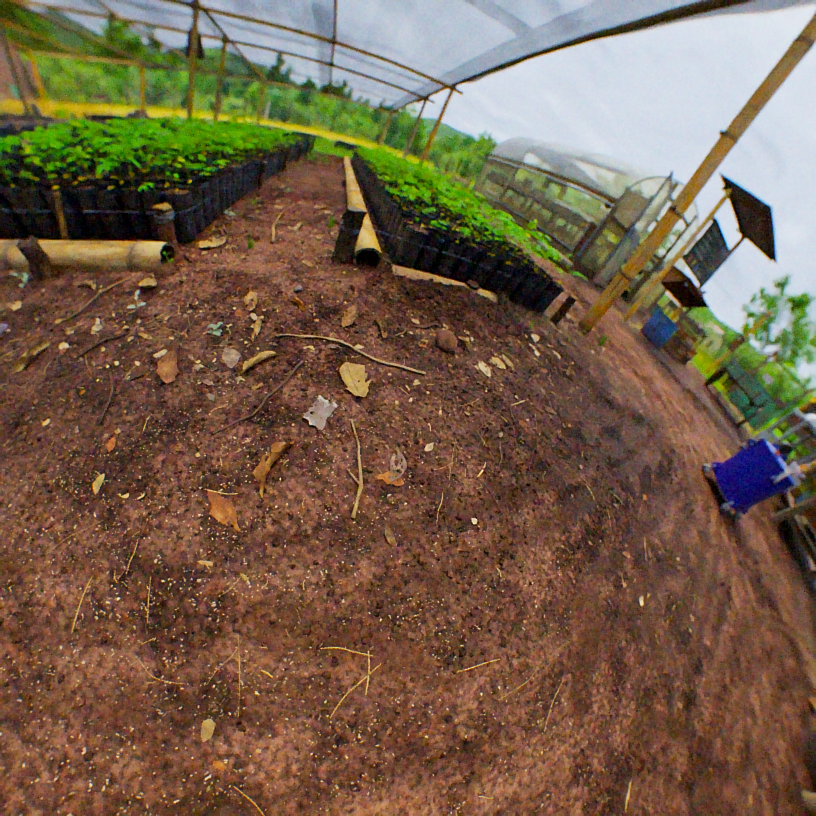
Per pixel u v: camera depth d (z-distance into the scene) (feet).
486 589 1.335
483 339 3.002
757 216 4.730
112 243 1.564
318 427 1.595
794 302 29.021
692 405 6.523
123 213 1.769
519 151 18.351
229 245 2.508
